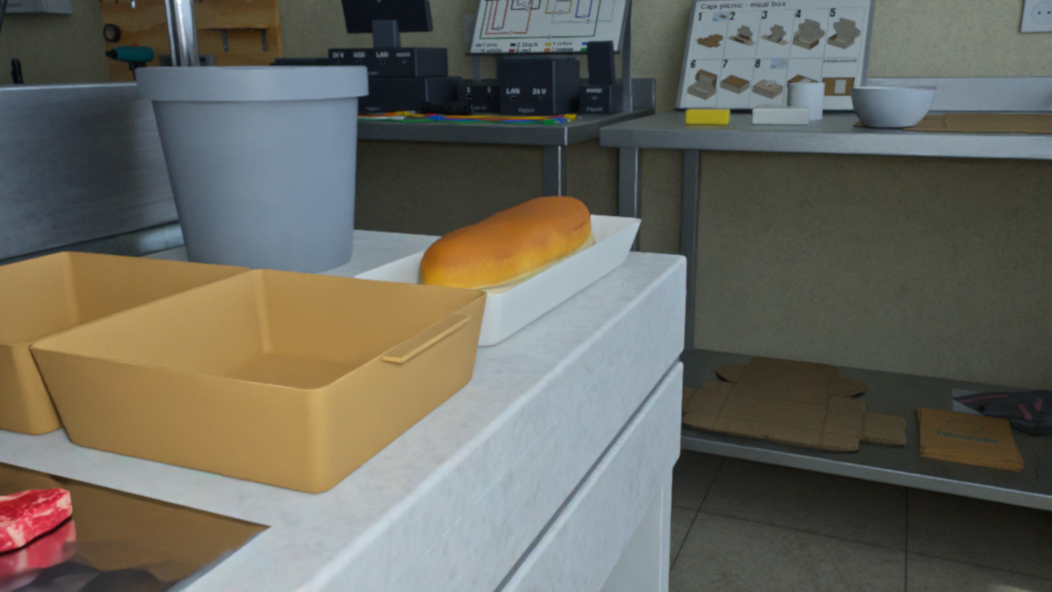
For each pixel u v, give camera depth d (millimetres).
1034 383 2192
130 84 700
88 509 313
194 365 429
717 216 2401
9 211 616
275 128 602
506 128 1825
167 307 416
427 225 2777
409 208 2787
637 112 2225
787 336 2408
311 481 317
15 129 614
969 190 2141
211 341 440
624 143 1732
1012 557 1843
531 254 535
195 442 332
